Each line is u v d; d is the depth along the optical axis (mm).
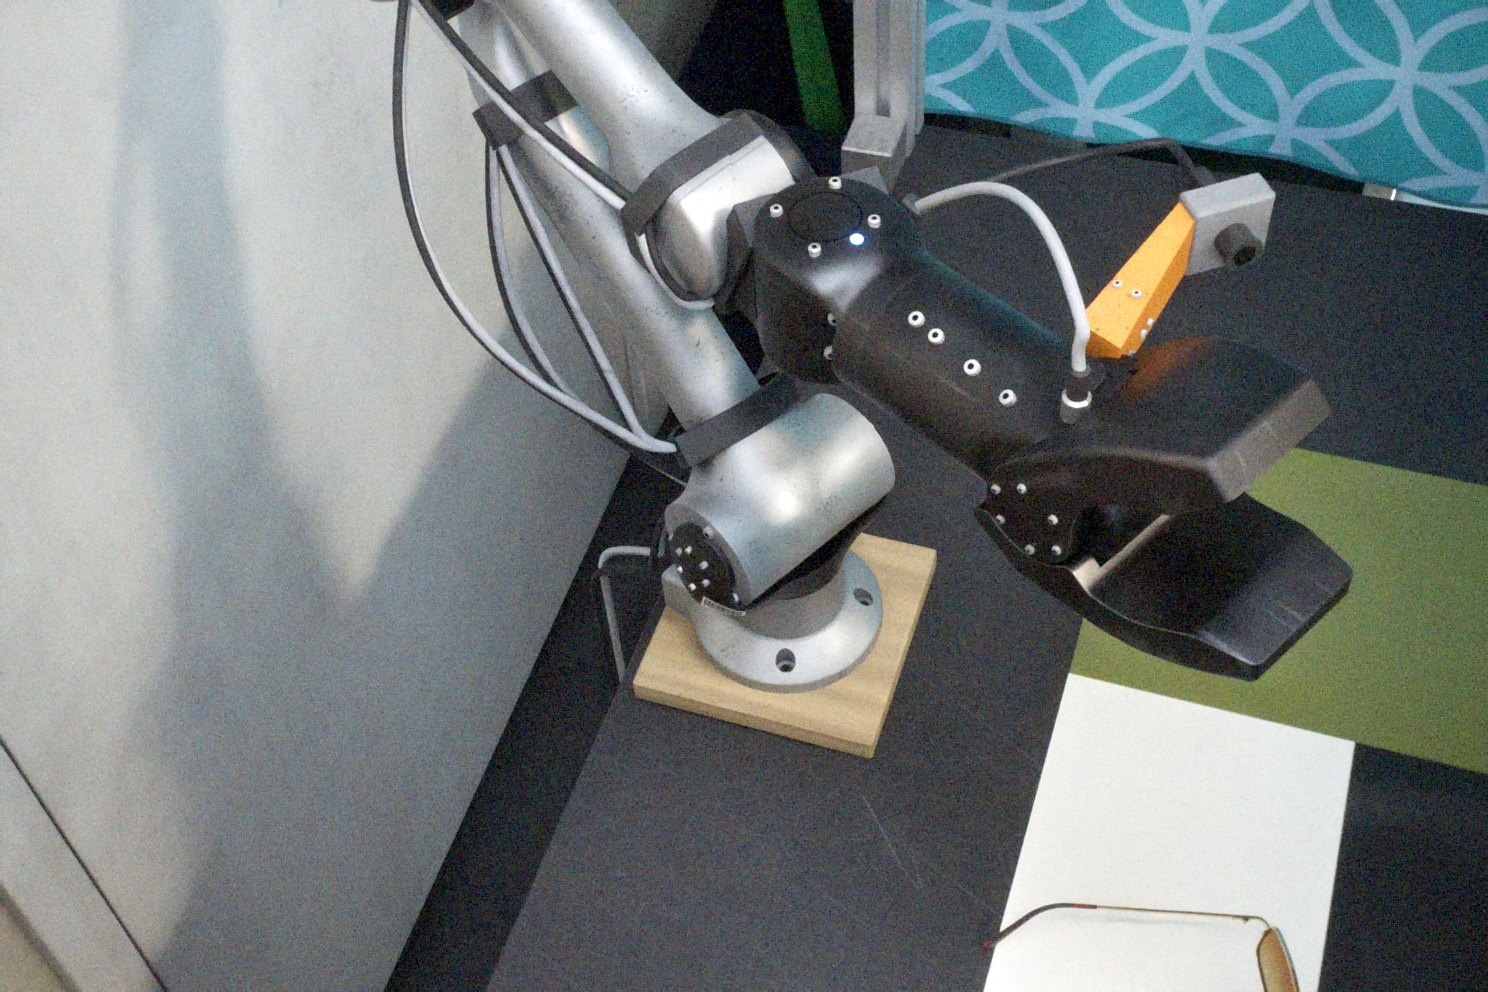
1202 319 1203
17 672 1078
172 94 1111
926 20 1301
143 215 1107
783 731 1024
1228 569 719
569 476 1934
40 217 1014
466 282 1581
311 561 1408
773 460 953
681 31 1986
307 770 1475
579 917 971
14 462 1036
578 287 1846
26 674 1087
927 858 974
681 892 975
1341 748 993
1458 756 983
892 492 1134
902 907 958
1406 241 1232
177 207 1140
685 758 1027
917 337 758
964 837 980
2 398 1014
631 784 1019
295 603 1397
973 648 1056
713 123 844
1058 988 921
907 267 777
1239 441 645
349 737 1539
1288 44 1226
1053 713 1024
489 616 1793
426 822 1743
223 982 1409
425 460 1574
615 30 852
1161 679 1030
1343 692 1015
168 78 1103
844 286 776
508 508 1784
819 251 780
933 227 1282
